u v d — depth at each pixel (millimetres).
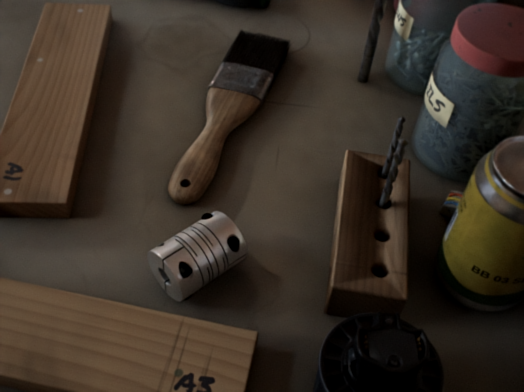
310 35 656
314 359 420
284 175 526
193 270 419
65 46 591
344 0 702
